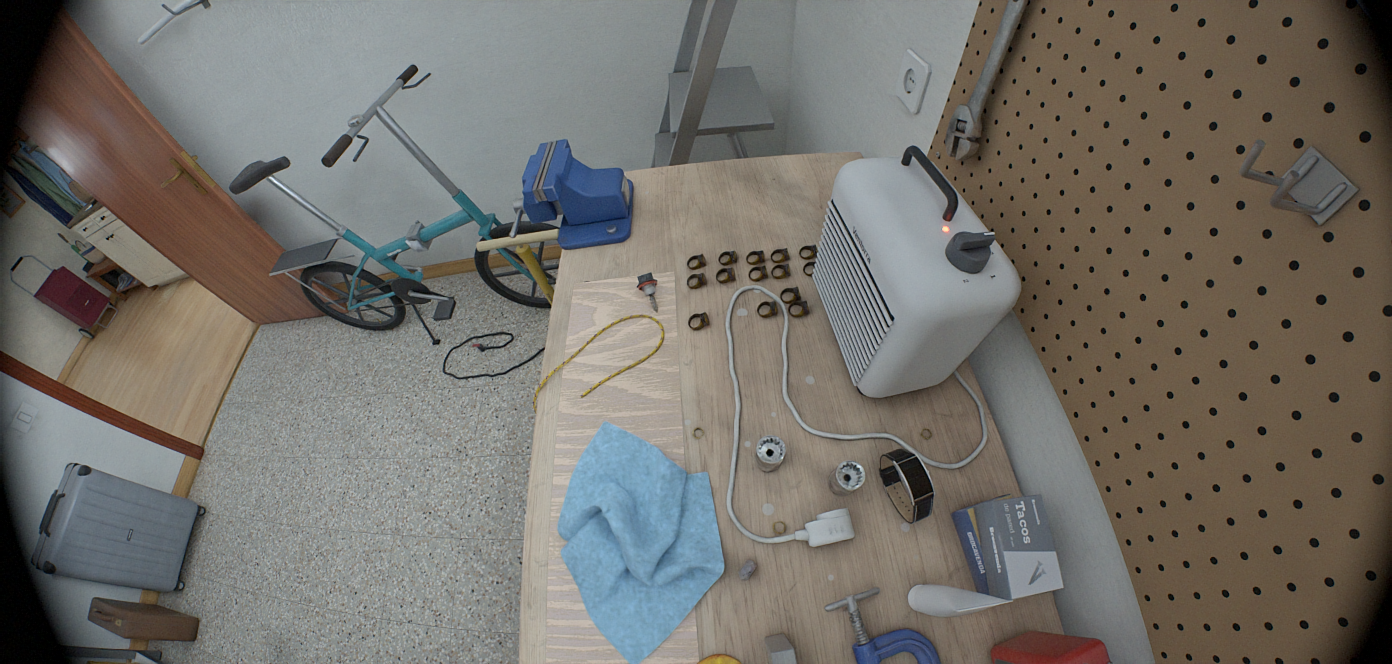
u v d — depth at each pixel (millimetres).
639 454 460
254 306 1653
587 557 382
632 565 363
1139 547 237
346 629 988
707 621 360
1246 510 154
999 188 397
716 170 760
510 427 1410
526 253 1117
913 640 317
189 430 1421
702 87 823
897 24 563
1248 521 151
